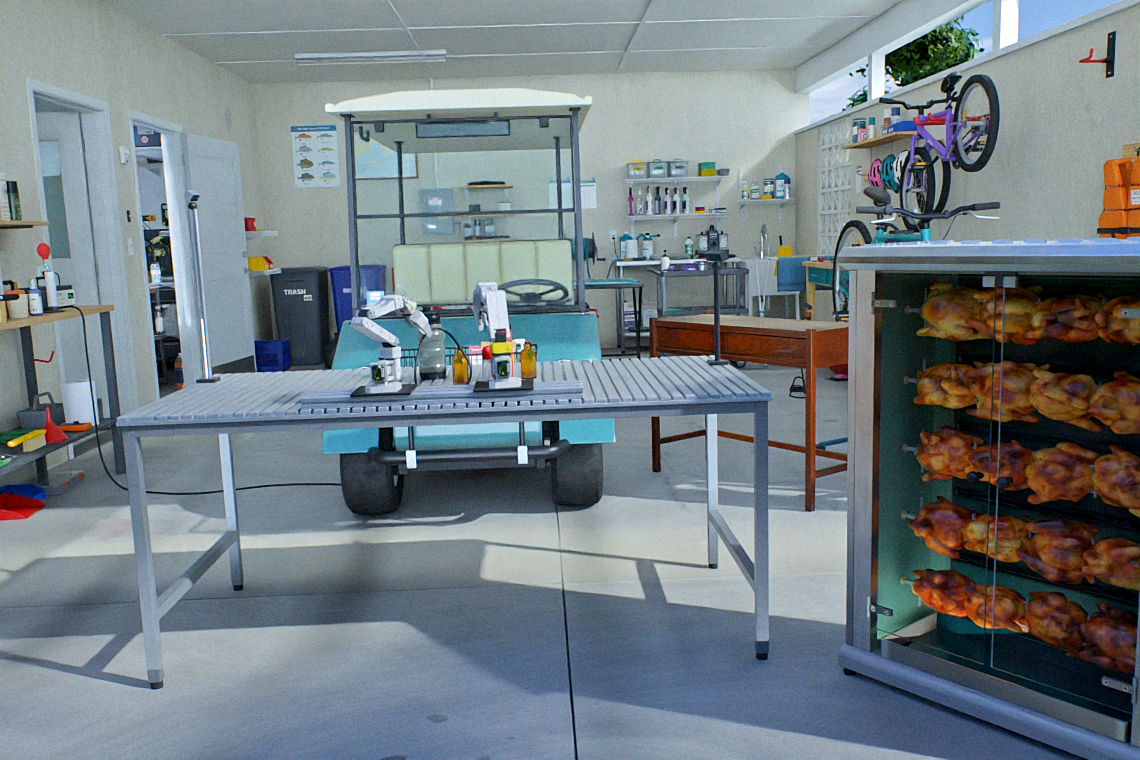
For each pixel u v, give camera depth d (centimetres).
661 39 824.5
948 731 235.1
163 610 275.2
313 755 233.8
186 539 409.0
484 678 271.5
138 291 680.0
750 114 1004.9
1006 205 564.5
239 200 860.4
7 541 414.6
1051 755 223.2
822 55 906.5
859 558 260.9
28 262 534.2
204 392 299.6
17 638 310.4
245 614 324.1
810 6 718.5
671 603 321.4
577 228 439.5
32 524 439.0
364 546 391.4
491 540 393.8
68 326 650.2
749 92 1001.5
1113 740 214.2
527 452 395.1
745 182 993.6
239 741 241.6
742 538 386.0
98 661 291.1
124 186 663.4
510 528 409.3
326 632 307.0
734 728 239.9
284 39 773.3
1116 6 448.6
